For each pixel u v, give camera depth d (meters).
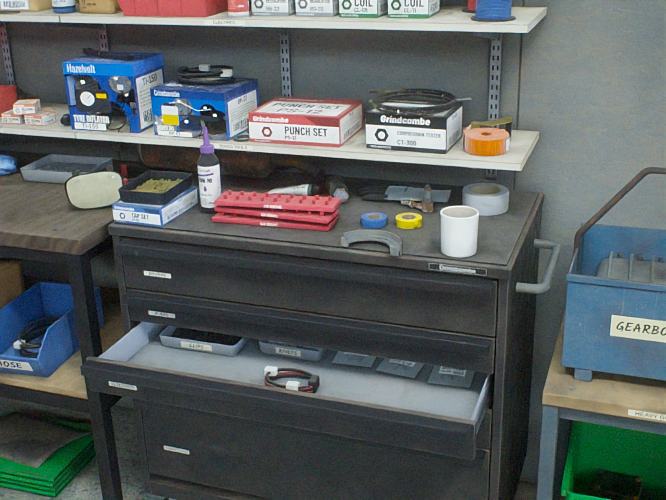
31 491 2.715
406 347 2.035
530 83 2.267
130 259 2.219
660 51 2.134
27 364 2.405
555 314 2.468
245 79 2.399
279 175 2.527
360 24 2.044
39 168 2.643
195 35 2.542
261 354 2.273
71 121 2.444
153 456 2.434
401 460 2.153
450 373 2.130
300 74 2.474
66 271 3.025
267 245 2.059
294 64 2.470
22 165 2.754
